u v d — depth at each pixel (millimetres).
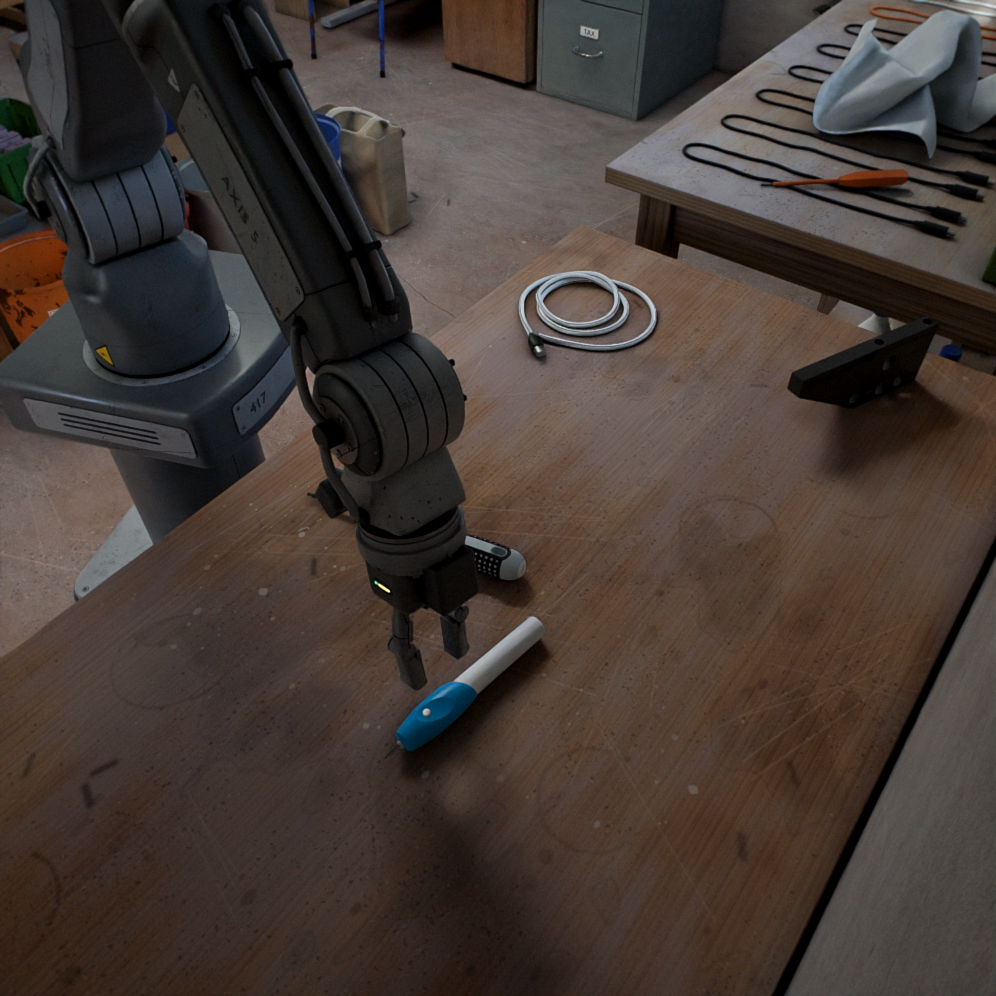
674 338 971
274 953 542
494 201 2839
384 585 547
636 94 3174
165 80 468
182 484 1006
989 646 471
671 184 1090
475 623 710
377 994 526
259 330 956
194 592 734
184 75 451
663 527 780
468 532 778
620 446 852
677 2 3094
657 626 707
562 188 2896
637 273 1061
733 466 832
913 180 1088
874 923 353
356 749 635
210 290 887
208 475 1012
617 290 1018
